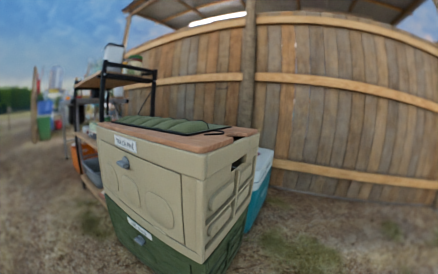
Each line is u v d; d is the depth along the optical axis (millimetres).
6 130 2053
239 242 681
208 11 2507
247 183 541
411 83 630
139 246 473
